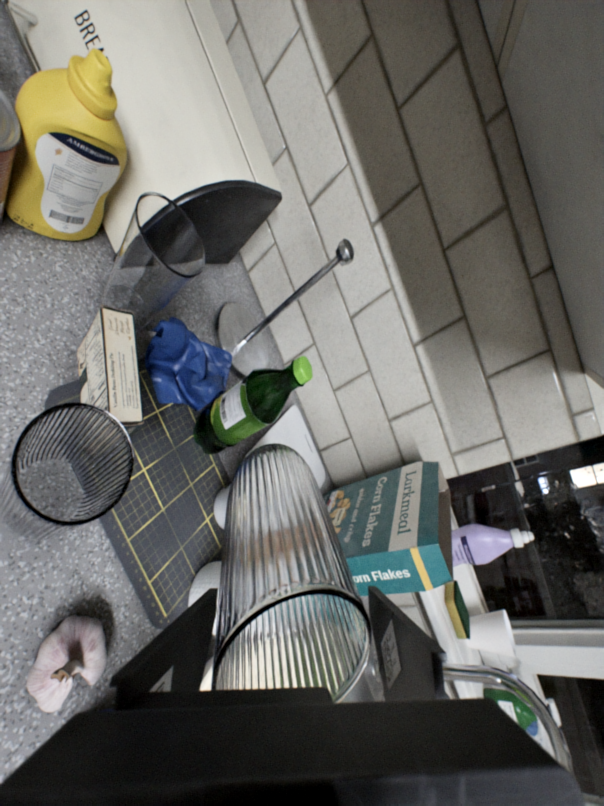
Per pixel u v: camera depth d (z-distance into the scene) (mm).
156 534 366
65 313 351
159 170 388
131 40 378
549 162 343
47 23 368
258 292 688
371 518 506
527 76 328
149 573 348
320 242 590
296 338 677
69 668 232
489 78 414
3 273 313
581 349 438
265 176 500
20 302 318
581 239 327
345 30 474
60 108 267
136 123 381
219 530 441
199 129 410
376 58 465
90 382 311
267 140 580
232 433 393
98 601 305
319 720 57
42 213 331
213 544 426
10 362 298
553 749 432
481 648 761
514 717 731
